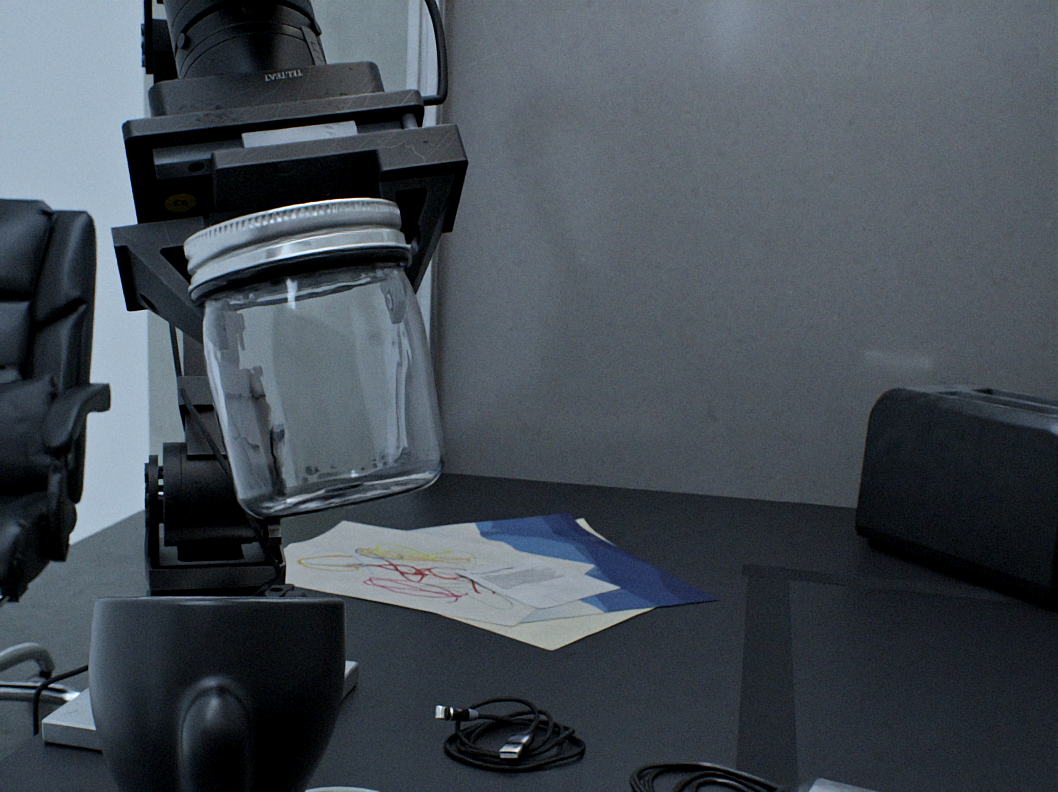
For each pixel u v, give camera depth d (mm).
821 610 1148
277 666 424
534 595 1155
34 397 2561
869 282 1501
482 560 1262
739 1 1481
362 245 382
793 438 1555
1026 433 1176
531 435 1637
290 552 1271
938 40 1436
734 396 1564
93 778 777
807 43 1471
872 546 1367
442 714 843
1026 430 1176
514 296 1610
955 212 1464
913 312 1495
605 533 1391
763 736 870
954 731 890
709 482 1590
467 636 1050
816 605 1162
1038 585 1166
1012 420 1194
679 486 1601
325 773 794
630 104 1533
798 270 1518
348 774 794
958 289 1478
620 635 1065
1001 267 1462
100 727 435
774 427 1558
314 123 437
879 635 1086
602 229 1568
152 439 4807
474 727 860
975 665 1021
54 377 2594
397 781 786
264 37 453
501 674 969
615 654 1020
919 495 1290
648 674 979
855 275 1503
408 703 908
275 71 444
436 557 1269
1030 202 1442
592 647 1034
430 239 439
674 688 952
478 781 790
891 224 1483
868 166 1478
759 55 1486
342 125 436
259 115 430
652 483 1609
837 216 1497
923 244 1478
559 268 1589
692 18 1498
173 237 434
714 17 1491
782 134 1496
